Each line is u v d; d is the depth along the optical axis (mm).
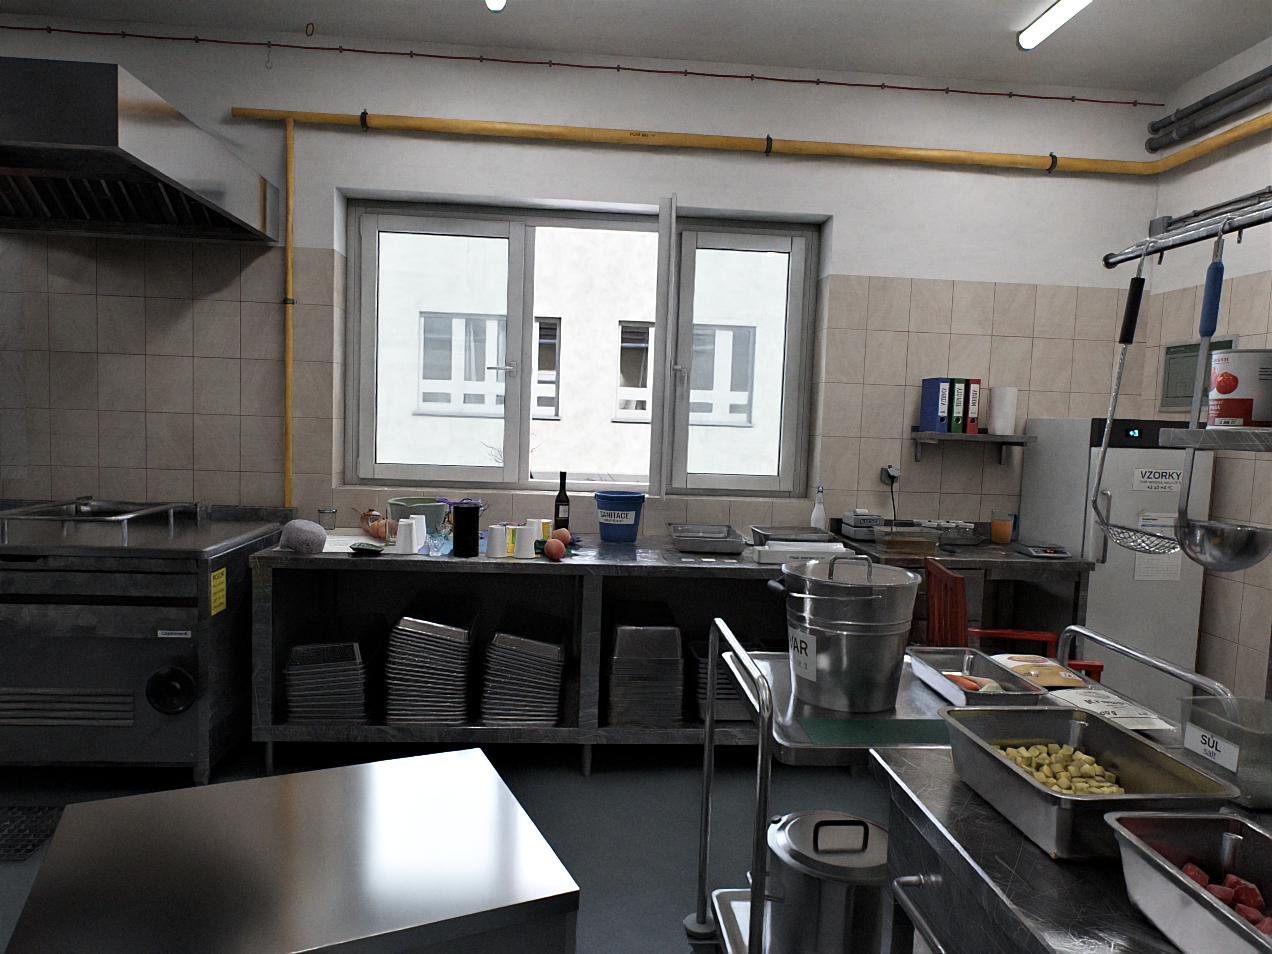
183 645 2915
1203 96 3910
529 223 4173
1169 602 3688
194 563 2873
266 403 3955
